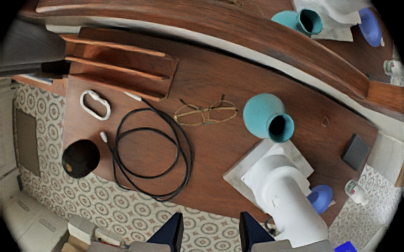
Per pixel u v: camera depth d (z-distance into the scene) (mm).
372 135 453
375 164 785
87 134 505
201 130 483
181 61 442
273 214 339
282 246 74
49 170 1553
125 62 437
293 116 459
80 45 439
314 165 491
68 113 493
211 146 492
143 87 451
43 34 373
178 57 440
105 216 1630
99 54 433
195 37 380
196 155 500
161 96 422
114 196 1548
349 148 453
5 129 1331
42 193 1665
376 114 307
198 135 486
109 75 447
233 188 520
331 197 475
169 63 433
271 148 468
